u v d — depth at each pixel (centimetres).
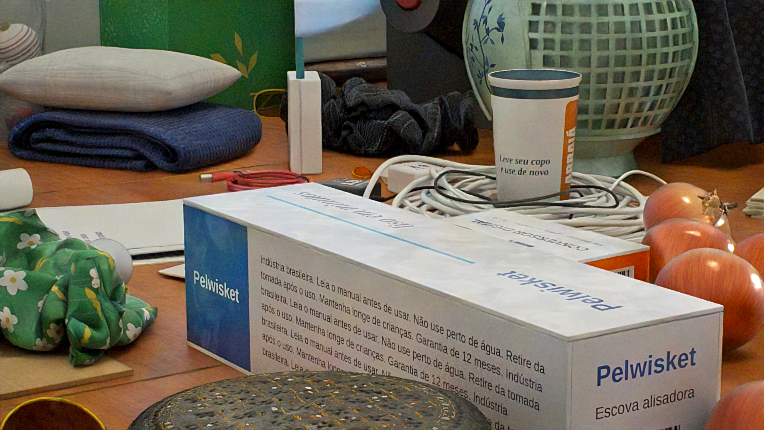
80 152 198.4
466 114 202.7
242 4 233.3
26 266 128.8
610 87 178.7
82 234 160.3
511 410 94.6
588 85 178.4
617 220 155.7
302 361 113.4
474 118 203.8
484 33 183.0
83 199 180.3
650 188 184.2
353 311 107.3
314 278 110.9
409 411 88.1
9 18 235.2
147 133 193.7
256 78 237.7
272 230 114.8
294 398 89.9
